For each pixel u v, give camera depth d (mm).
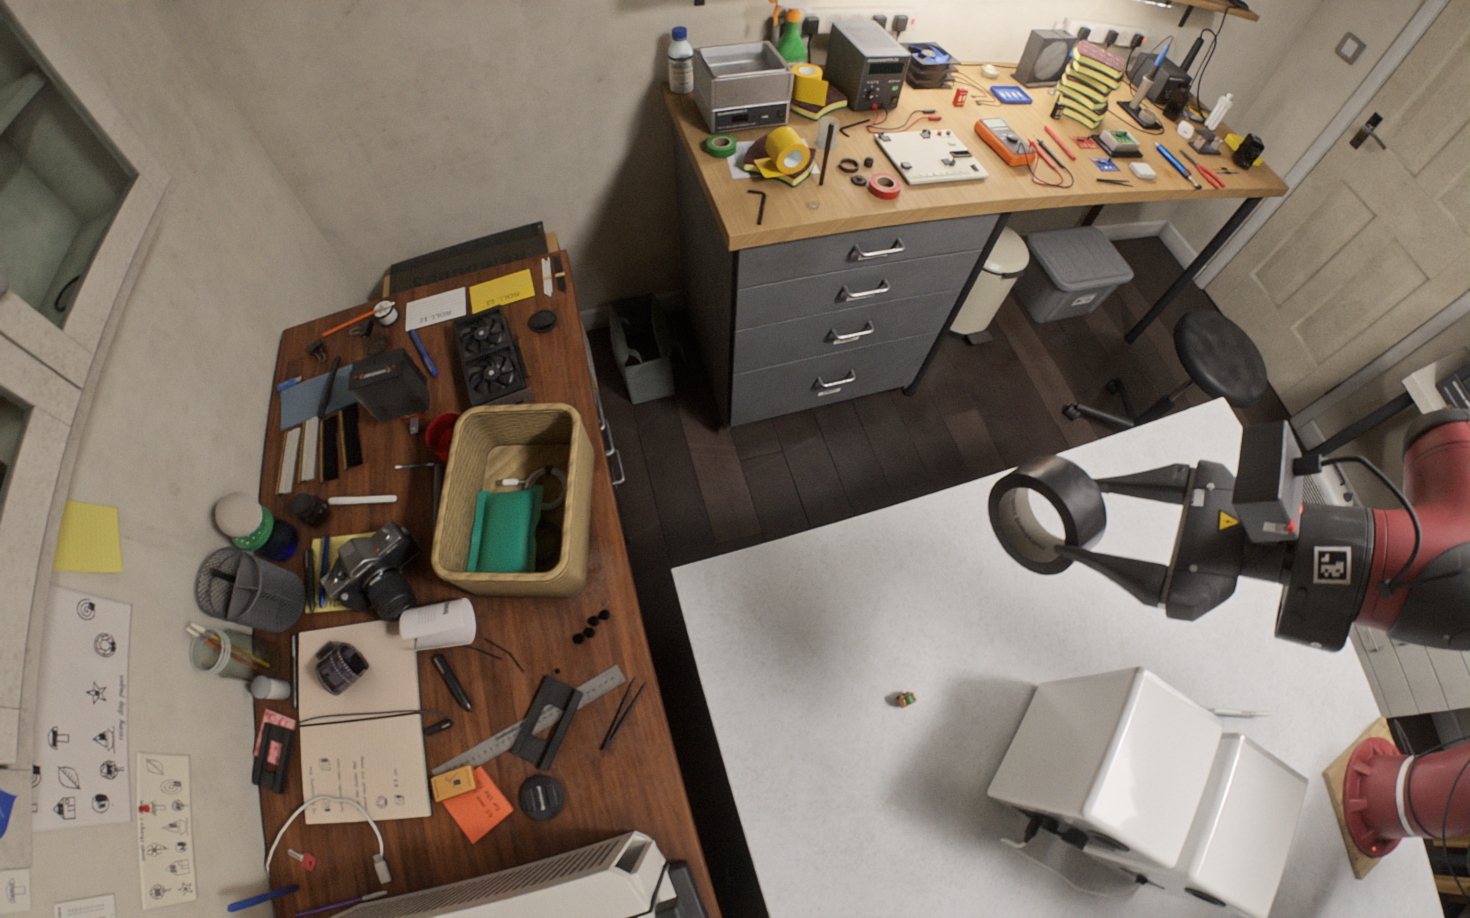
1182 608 337
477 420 808
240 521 678
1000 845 616
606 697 730
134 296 613
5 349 288
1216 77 1454
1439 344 1162
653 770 689
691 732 1376
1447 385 943
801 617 755
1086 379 1881
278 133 987
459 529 764
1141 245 2240
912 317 1375
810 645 739
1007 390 1849
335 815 629
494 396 891
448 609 721
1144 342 1973
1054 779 520
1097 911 565
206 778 561
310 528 825
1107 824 432
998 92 1240
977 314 1819
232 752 627
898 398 1826
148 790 462
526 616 776
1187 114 1307
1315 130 1382
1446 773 441
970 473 1708
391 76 988
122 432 569
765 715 698
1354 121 1230
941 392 1839
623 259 1703
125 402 581
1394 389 1359
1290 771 435
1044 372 1888
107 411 546
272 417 918
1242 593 758
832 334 1351
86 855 348
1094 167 1116
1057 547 436
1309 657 702
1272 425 284
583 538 789
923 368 1685
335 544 809
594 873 470
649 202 1533
